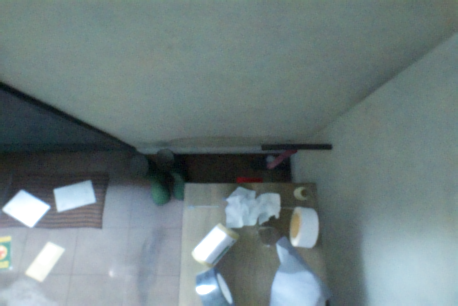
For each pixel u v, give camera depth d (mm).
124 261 1346
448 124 413
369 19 367
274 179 1441
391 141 561
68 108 754
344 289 803
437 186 437
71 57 472
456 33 396
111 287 1311
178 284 1302
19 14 359
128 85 595
